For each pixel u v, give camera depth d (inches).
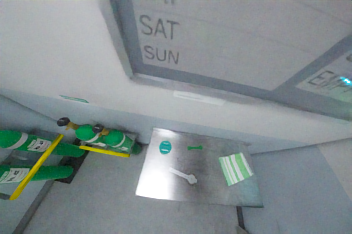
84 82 13.67
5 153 24.78
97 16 6.71
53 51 9.66
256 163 39.66
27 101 23.82
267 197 32.30
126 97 15.69
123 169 47.00
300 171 25.28
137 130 32.33
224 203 20.53
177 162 24.12
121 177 45.00
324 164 21.03
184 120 20.43
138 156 51.47
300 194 24.06
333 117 11.84
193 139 28.32
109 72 11.41
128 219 37.15
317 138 19.99
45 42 8.84
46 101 21.85
